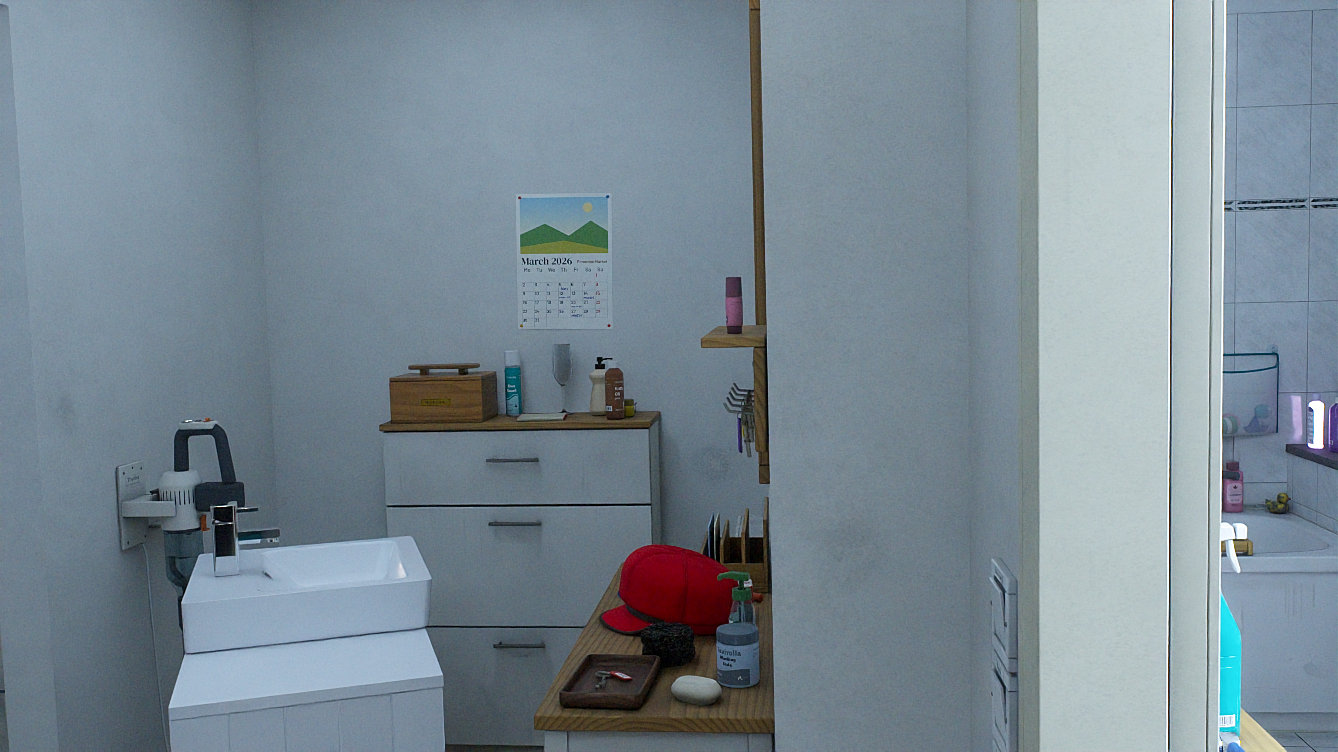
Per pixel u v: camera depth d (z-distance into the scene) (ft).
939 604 4.365
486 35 11.999
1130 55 2.868
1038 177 2.913
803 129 4.281
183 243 10.772
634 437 11.327
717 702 5.849
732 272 11.927
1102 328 2.925
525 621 11.584
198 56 11.114
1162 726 2.986
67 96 9.067
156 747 10.155
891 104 4.242
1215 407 2.959
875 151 4.261
